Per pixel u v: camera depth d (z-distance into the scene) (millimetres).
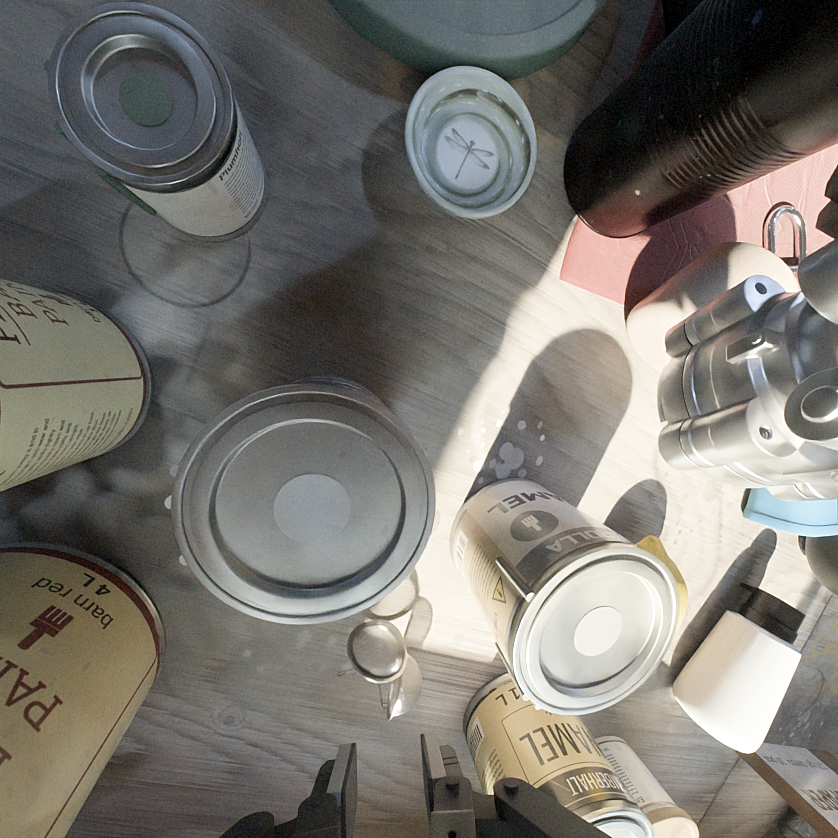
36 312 156
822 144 157
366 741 320
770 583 405
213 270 231
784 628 337
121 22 139
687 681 366
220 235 220
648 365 301
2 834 130
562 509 239
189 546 141
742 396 123
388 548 161
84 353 175
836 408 91
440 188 243
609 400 313
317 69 224
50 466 173
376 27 212
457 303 270
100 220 213
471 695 337
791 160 173
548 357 294
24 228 205
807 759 463
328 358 256
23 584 198
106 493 240
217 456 135
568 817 91
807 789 398
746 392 122
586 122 248
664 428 154
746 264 230
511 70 235
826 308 87
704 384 139
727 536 375
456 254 263
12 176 199
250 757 298
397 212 249
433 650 319
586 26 233
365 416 145
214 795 297
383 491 157
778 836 524
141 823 287
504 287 275
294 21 216
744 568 390
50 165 202
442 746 143
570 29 227
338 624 294
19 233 205
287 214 235
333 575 159
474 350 279
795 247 324
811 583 423
